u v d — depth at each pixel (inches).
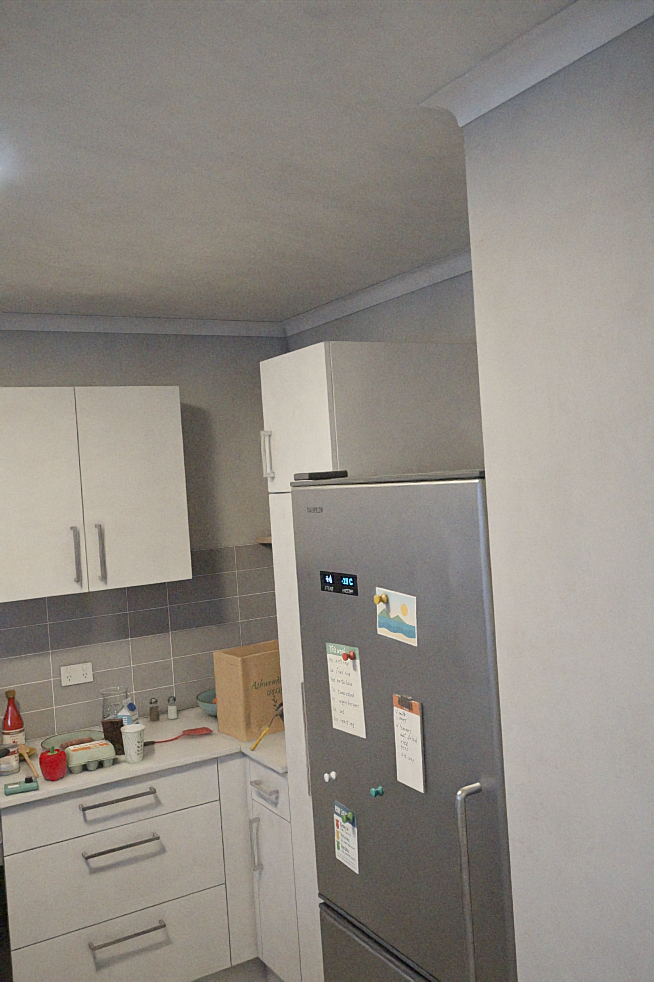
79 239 92.83
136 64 55.38
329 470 96.38
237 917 119.72
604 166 52.83
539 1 51.05
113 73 56.37
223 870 118.83
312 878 106.00
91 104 60.66
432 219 94.20
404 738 75.57
